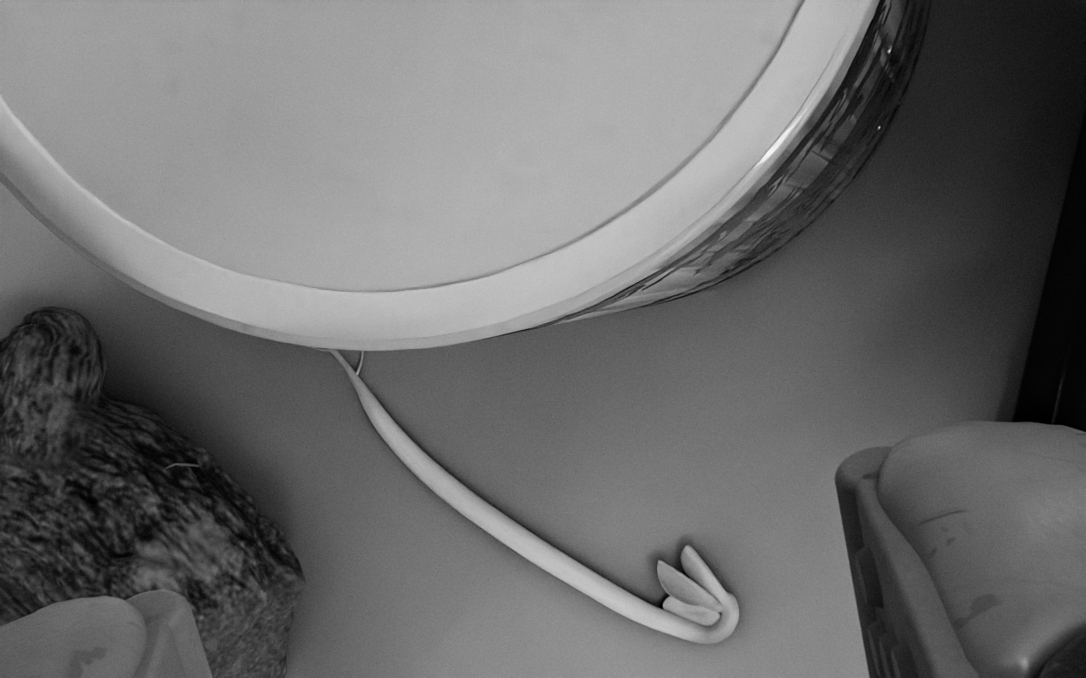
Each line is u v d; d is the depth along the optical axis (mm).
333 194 204
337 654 329
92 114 209
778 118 195
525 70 200
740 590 317
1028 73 308
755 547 316
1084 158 301
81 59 209
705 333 317
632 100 199
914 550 102
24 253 337
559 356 321
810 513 315
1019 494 102
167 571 301
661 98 198
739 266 287
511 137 201
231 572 305
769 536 316
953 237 310
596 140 199
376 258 204
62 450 308
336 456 328
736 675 317
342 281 204
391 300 202
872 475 108
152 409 334
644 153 198
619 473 320
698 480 318
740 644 317
